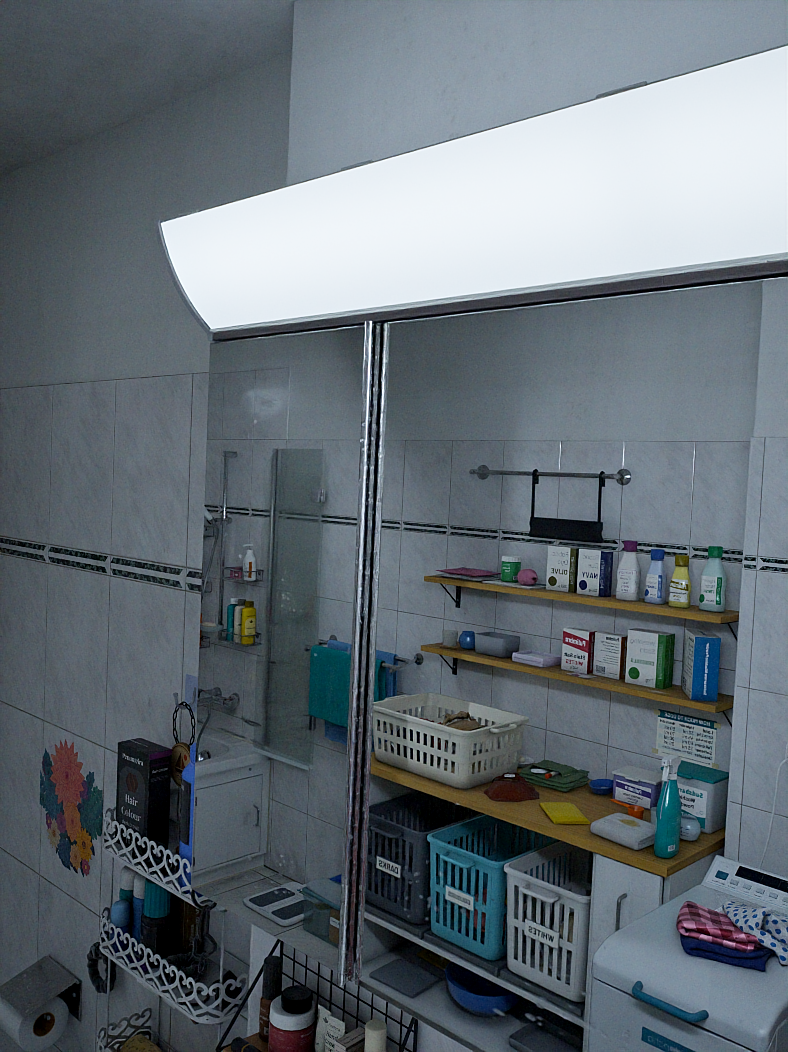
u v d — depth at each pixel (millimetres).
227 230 1006
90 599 1857
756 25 854
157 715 1692
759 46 852
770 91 604
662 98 651
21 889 2071
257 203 961
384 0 1179
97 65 1532
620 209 710
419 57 1138
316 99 1267
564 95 996
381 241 875
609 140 688
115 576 1794
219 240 1021
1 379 2151
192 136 1624
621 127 678
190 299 1113
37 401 2011
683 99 642
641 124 667
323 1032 1186
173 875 1441
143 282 1734
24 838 2060
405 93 1154
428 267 861
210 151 1588
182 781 1438
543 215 753
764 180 633
